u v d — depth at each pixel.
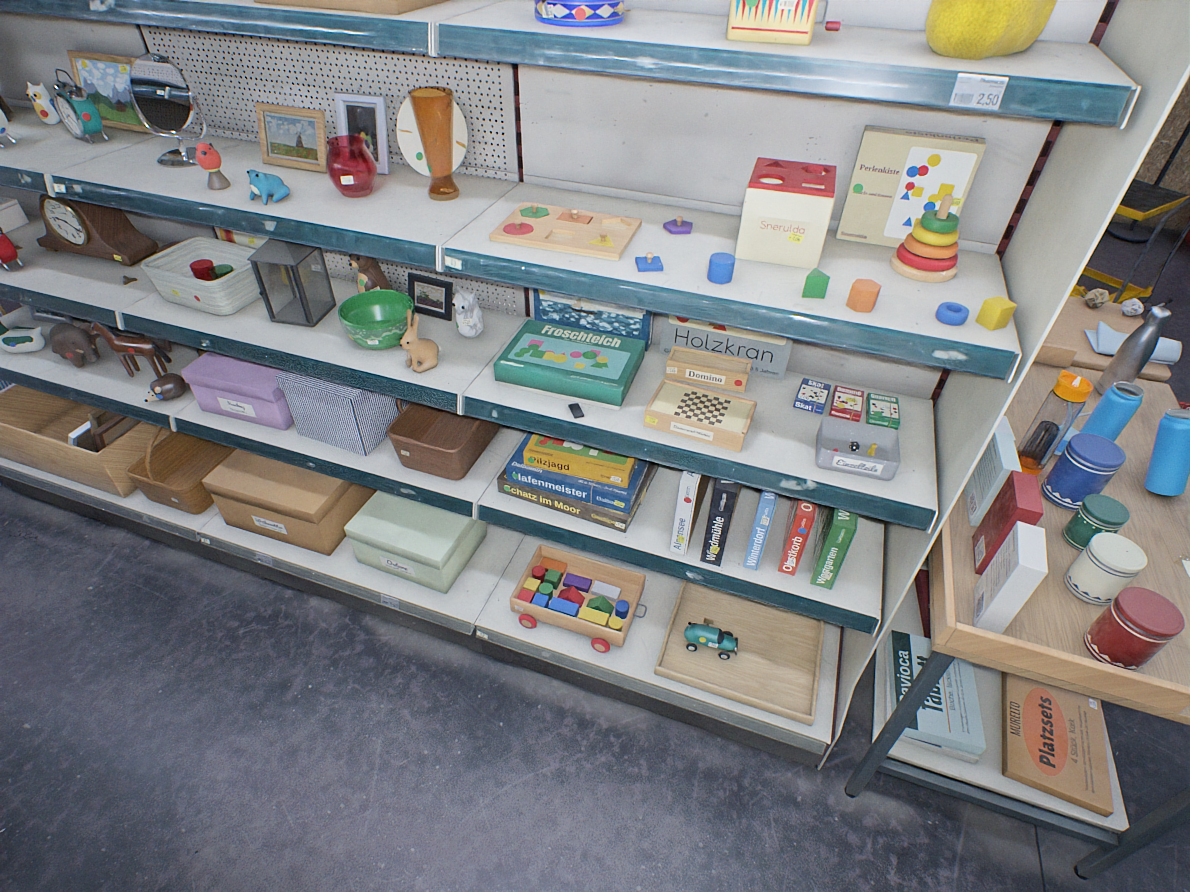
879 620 1.468
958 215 1.212
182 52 1.700
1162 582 1.362
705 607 1.959
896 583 1.452
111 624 2.106
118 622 2.112
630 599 1.940
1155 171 4.424
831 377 1.554
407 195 1.442
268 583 2.235
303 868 1.607
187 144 1.670
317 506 1.971
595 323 1.629
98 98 1.733
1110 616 1.183
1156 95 0.799
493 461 1.838
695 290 1.141
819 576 1.516
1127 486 1.574
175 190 1.441
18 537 2.366
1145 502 1.535
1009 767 1.573
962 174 1.170
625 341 1.554
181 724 1.868
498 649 1.997
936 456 1.386
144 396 2.032
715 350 1.563
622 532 1.651
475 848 1.646
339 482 2.048
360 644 2.067
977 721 1.621
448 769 1.788
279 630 2.100
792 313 1.095
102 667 1.994
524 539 2.154
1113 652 1.188
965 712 1.638
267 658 2.026
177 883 1.579
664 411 1.389
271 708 1.907
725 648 1.822
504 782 1.765
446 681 1.979
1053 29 1.045
